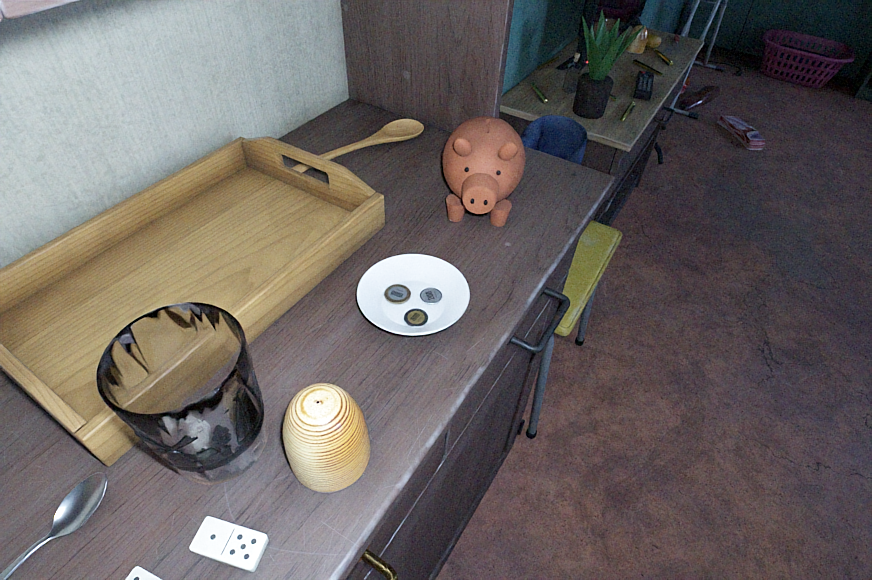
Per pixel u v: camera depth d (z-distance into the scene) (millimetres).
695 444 1331
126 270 513
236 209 589
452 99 712
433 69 699
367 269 537
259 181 630
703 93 2738
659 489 1242
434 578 992
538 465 1279
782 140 2525
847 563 1127
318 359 453
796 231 1997
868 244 1954
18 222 475
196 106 588
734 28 3334
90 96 484
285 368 445
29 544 336
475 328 484
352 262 544
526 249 567
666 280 1773
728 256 1875
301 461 340
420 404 424
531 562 1118
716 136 2528
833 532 1176
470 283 527
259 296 446
